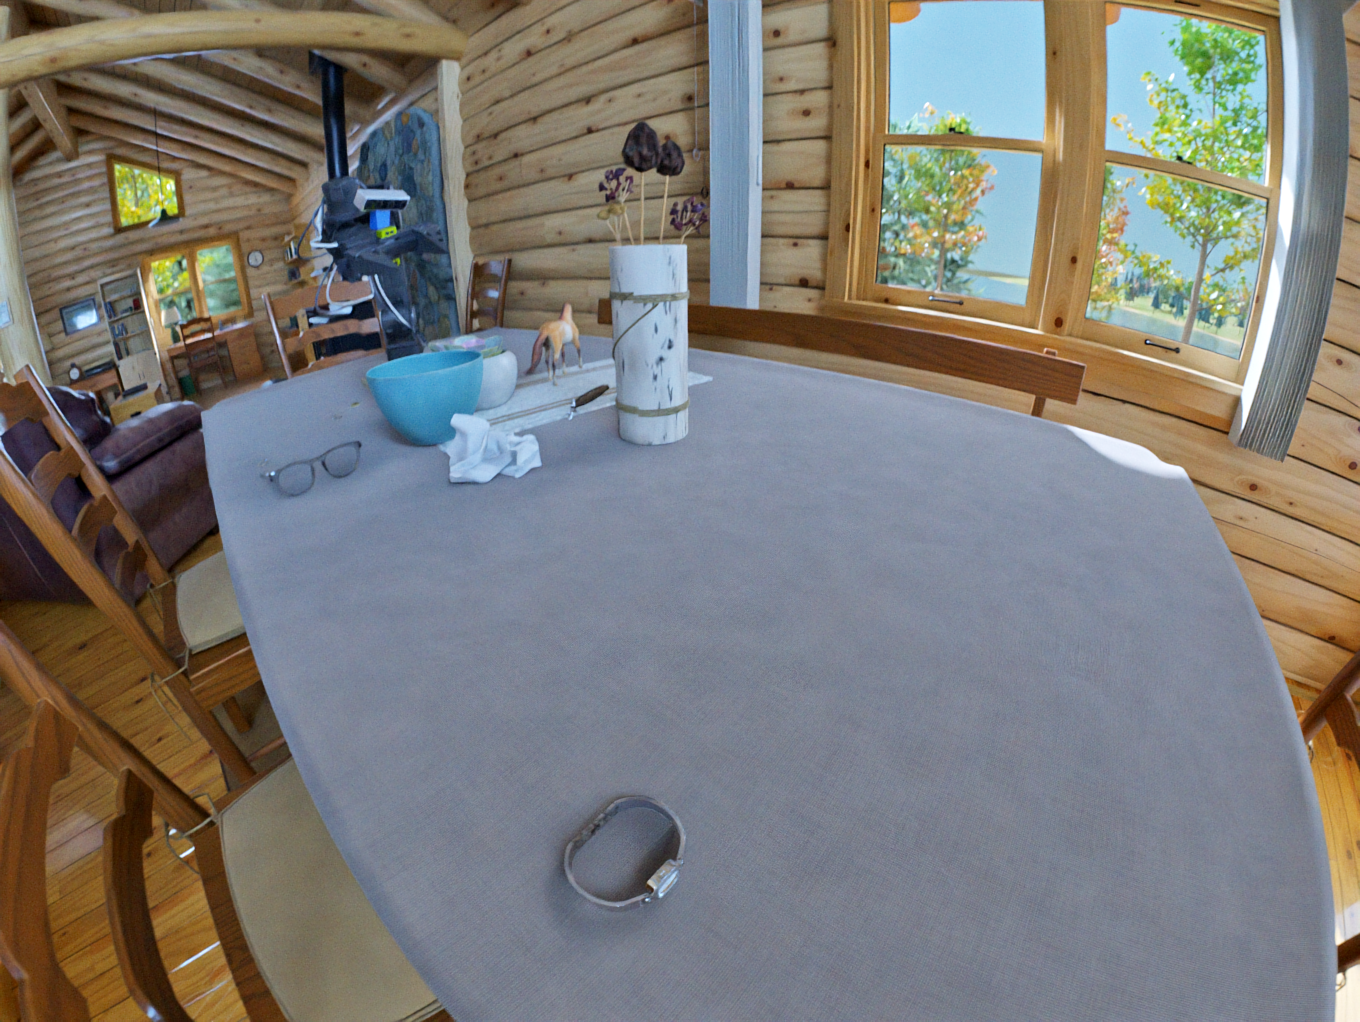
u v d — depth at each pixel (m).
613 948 0.171
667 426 0.684
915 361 1.215
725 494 0.560
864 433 0.733
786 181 1.553
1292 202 0.539
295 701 0.276
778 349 1.847
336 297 1.586
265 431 0.836
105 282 3.626
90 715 0.280
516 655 0.341
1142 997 0.102
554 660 0.338
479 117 2.361
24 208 2.427
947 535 0.473
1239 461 0.933
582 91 1.882
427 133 2.601
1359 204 0.430
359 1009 0.245
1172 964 0.109
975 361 1.116
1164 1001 0.095
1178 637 0.306
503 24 1.952
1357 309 0.539
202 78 2.316
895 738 0.270
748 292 1.687
